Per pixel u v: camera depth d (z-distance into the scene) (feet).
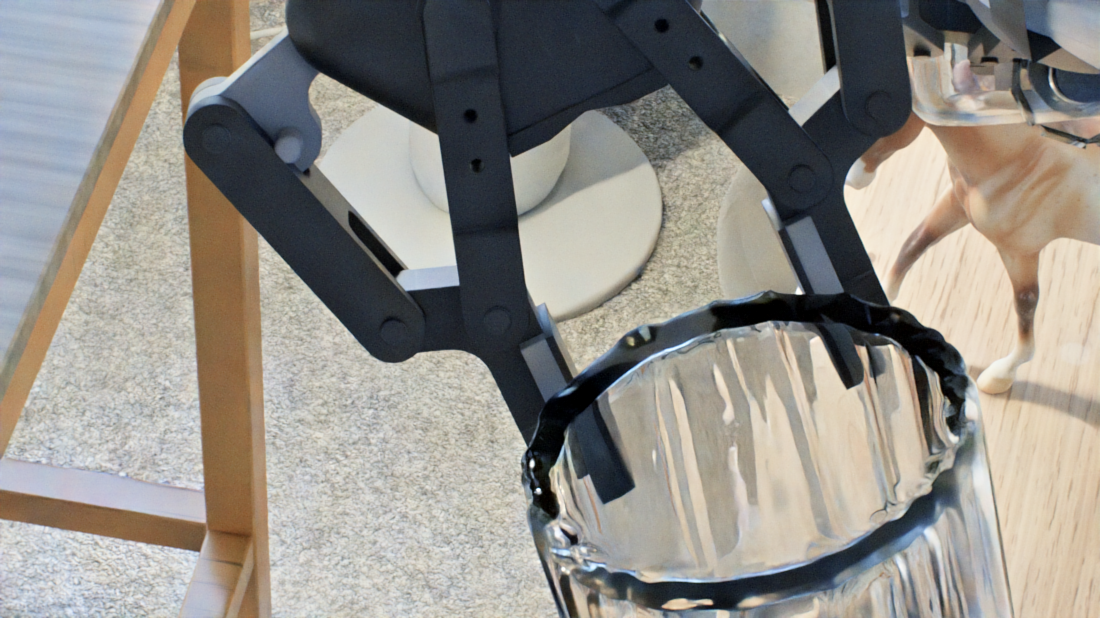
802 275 1.761
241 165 1.714
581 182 7.573
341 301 1.741
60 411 7.094
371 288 1.740
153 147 7.781
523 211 7.432
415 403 7.167
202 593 5.676
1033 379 3.639
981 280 3.760
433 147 7.276
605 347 7.333
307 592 6.731
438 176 7.327
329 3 1.695
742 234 7.177
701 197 7.741
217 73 4.965
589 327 7.380
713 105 1.708
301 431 7.084
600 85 1.720
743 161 1.736
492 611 6.717
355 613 6.694
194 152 1.709
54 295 4.048
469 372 7.250
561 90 1.719
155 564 6.769
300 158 1.740
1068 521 3.475
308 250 1.731
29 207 4.049
